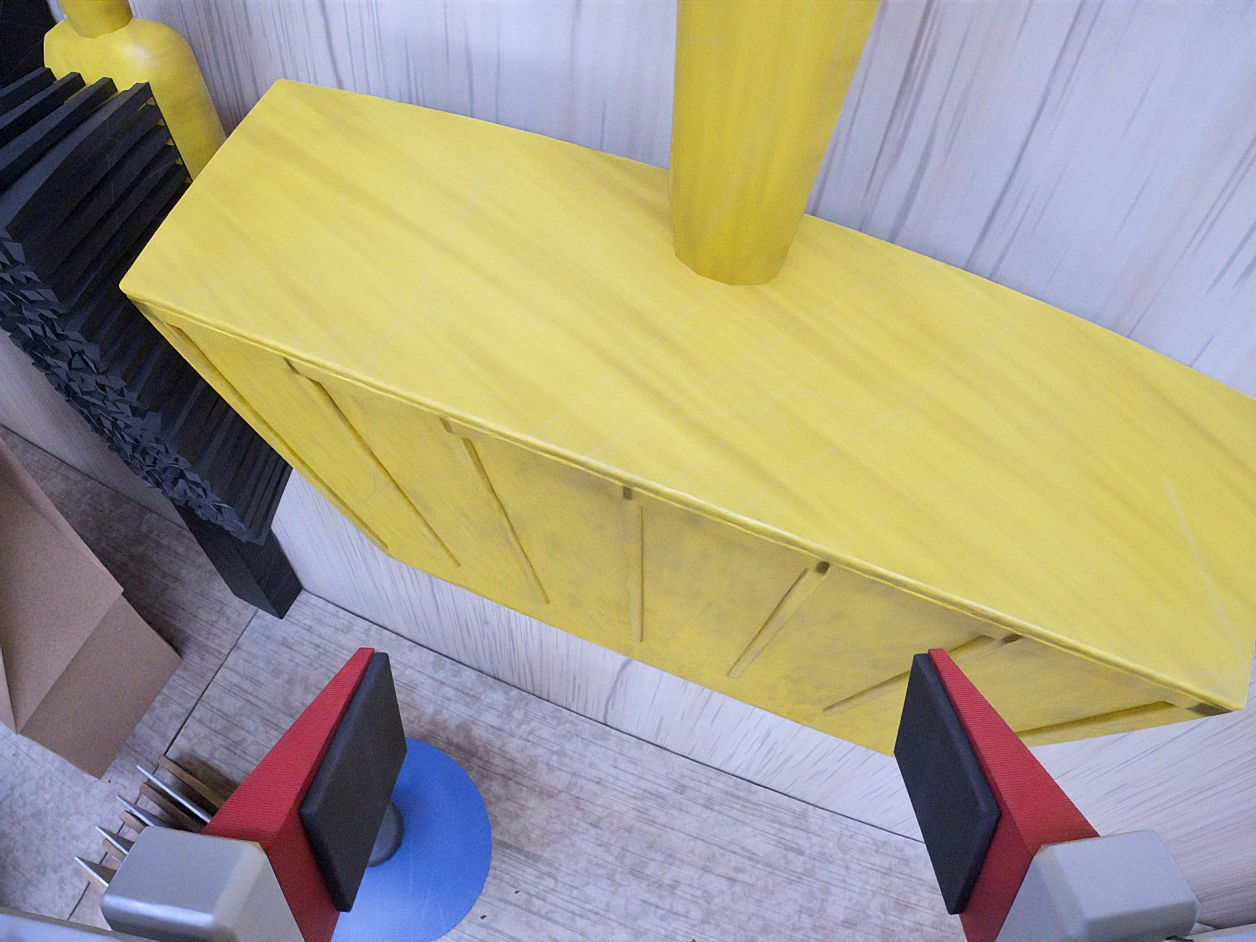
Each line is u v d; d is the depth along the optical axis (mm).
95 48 144
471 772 430
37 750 399
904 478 111
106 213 150
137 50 142
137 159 152
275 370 138
